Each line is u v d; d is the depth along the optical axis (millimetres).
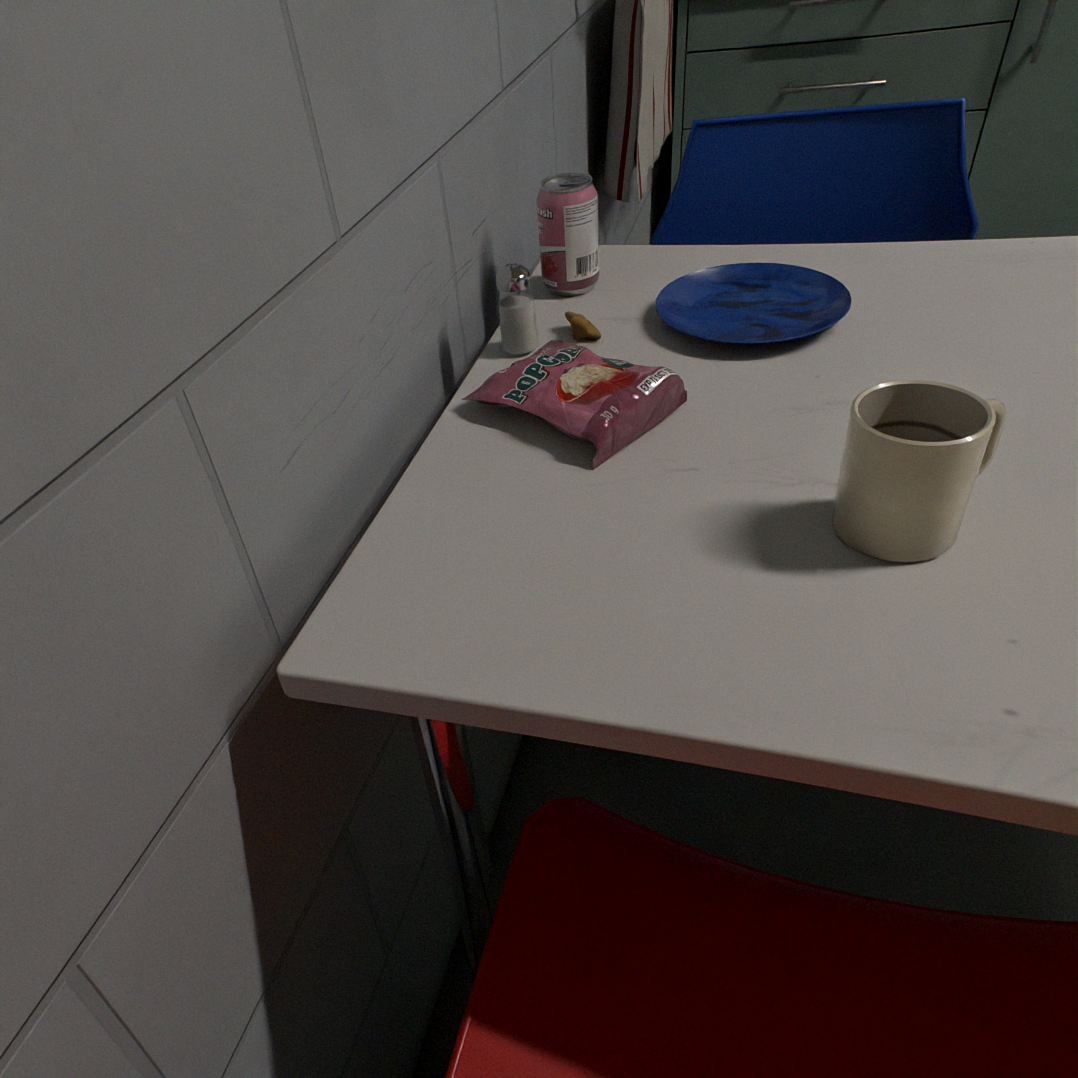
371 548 646
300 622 665
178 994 573
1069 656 513
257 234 565
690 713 500
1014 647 521
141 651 497
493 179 997
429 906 1037
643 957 666
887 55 1822
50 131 411
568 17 1236
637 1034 629
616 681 523
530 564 616
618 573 600
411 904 975
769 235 1276
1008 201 1928
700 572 594
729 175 1241
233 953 629
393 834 900
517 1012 634
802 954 667
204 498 536
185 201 498
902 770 461
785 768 482
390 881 906
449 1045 1065
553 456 724
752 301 911
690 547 616
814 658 525
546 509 666
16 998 447
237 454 564
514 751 1364
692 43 1889
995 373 763
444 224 867
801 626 547
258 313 573
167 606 513
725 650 536
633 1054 621
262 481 595
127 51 452
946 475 537
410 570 622
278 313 595
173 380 499
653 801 1295
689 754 496
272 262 584
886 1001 639
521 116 1074
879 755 469
